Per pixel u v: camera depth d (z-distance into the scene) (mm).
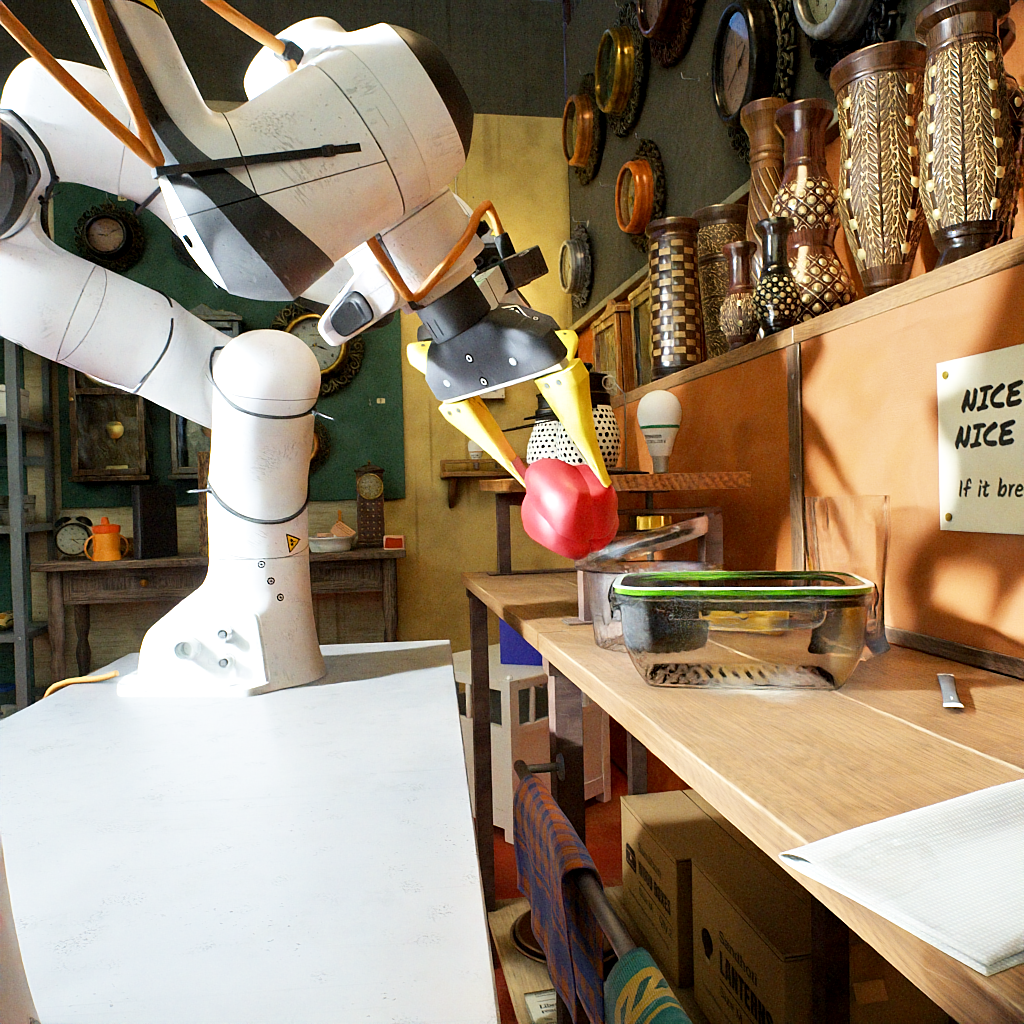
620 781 2680
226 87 2939
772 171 1413
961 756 467
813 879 354
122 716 781
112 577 2571
